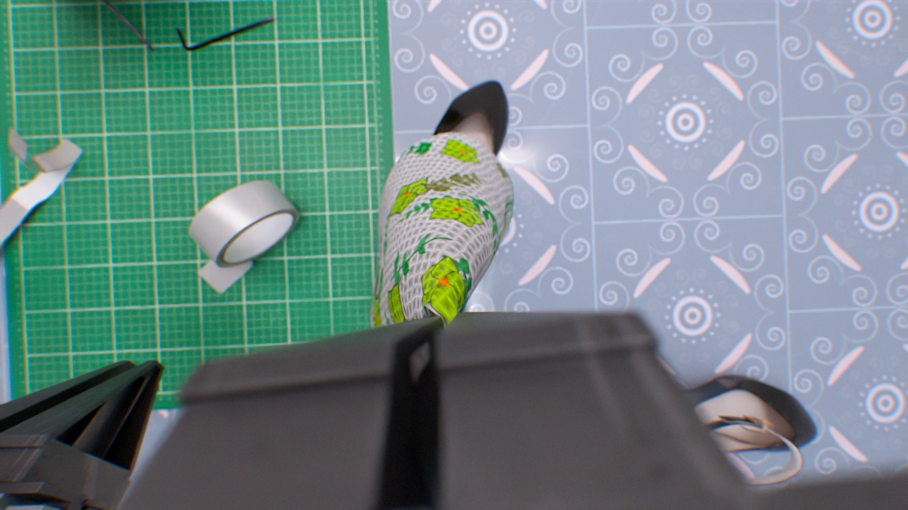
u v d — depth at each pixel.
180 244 0.402
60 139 0.399
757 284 0.415
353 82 0.404
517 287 0.411
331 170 0.404
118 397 0.227
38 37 0.398
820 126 0.415
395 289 0.188
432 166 0.260
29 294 0.399
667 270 0.413
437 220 0.185
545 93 0.410
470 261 0.158
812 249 0.416
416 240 0.178
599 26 0.411
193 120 0.401
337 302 0.405
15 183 0.398
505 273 0.410
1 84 0.398
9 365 0.402
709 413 0.396
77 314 0.400
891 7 0.416
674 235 0.413
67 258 0.400
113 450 0.218
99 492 0.191
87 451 0.207
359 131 0.404
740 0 0.413
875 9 0.416
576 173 0.411
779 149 0.415
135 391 0.236
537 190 0.411
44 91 0.398
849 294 0.417
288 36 0.402
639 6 0.411
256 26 0.399
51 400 0.203
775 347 0.416
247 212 0.316
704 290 0.414
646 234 0.413
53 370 0.400
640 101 0.412
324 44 0.403
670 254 0.413
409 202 0.227
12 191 0.398
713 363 0.415
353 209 0.404
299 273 0.404
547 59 0.410
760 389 0.393
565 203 0.411
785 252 0.416
